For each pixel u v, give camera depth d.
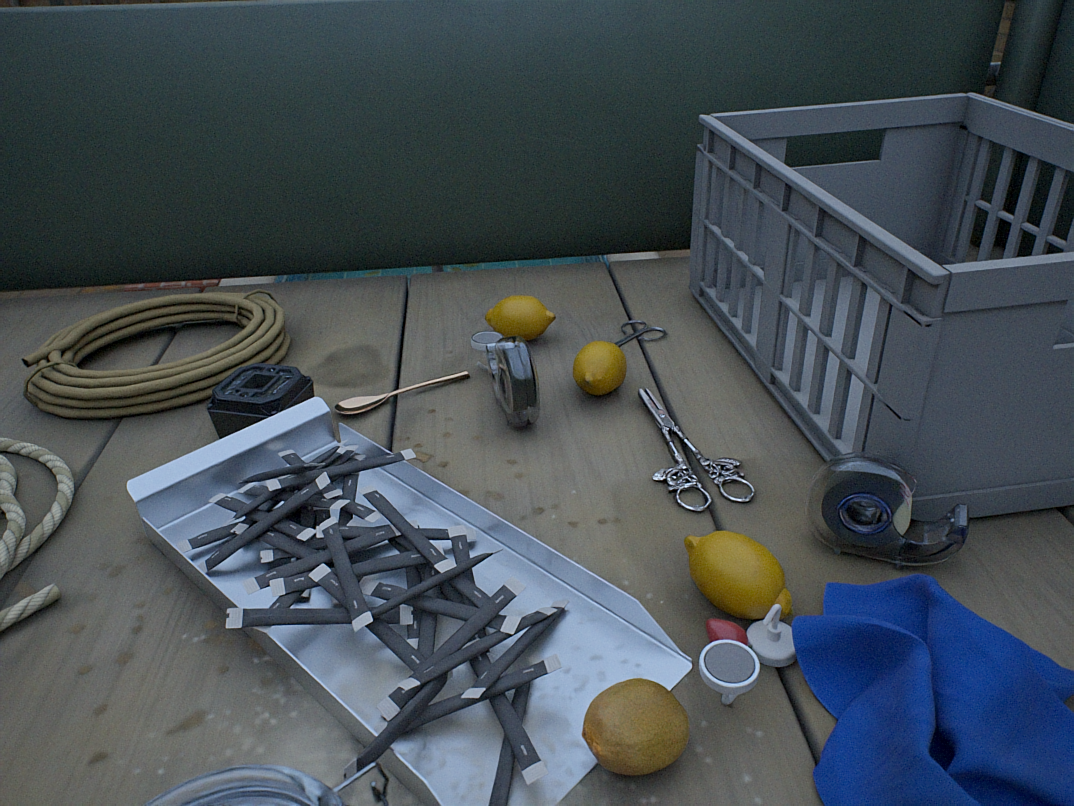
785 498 0.655
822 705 0.490
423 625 0.538
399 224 1.042
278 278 2.130
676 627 0.544
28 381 0.786
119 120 0.956
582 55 0.963
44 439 0.764
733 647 0.480
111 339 0.896
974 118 0.905
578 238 1.071
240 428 0.725
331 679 0.517
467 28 0.939
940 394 0.560
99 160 0.975
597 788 0.450
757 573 0.524
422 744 0.475
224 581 0.594
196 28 0.917
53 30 0.907
